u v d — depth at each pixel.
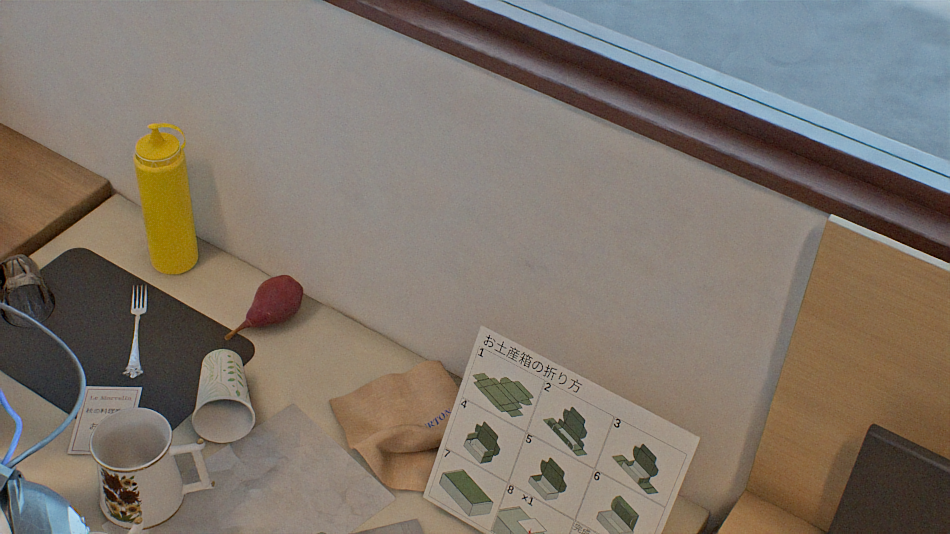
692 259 1.437
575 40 1.406
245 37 1.664
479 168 1.551
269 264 1.930
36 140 2.118
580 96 1.380
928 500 1.289
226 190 1.885
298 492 1.648
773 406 1.428
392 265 1.758
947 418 1.297
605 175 1.441
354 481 1.664
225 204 1.907
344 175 1.707
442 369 1.782
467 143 1.539
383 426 1.728
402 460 1.690
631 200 1.439
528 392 1.531
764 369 1.468
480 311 1.704
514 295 1.646
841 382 1.351
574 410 1.505
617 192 1.445
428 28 1.454
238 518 1.616
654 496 1.473
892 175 1.265
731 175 1.340
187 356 1.807
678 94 1.359
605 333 1.588
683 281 1.464
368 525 1.617
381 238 1.738
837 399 1.368
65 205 1.997
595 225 1.493
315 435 1.716
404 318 1.811
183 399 1.750
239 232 1.927
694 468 1.635
